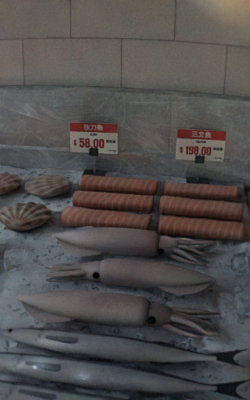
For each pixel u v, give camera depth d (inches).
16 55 34.41
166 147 34.89
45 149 35.75
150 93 33.13
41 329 19.18
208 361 18.52
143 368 18.22
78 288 23.00
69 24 32.68
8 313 21.08
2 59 34.72
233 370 17.92
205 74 33.02
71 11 32.17
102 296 20.19
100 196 30.08
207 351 18.96
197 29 31.48
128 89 34.11
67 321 20.76
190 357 18.01
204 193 31.14
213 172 34.50
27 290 22.66
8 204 31.02
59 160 35.99
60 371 16.91
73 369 16.93
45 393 15.71
